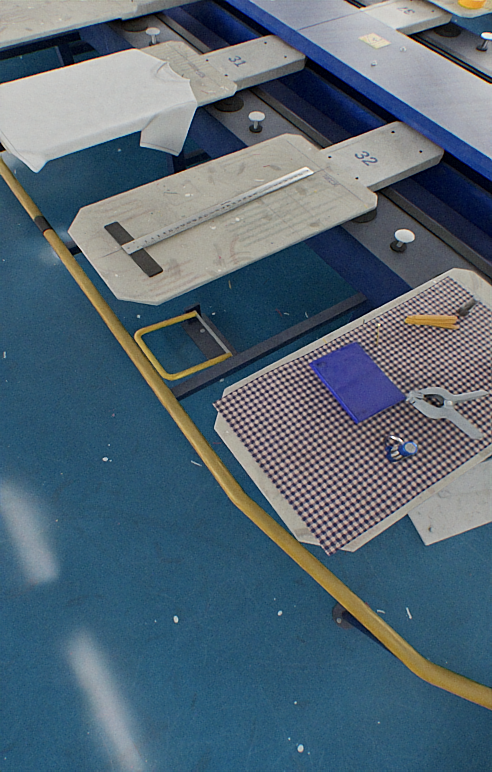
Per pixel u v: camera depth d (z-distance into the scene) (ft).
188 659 4.526
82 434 5.669
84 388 5.984
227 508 5.260
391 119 5.100
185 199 3.860
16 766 4.104
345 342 3.167
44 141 4.191
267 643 4.606
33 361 6.171
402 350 3.145
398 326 3.244
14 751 4.156
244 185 3.964
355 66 4.846
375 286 4.206
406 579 4.925
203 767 4.128
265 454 2.756
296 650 4.582
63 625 4.648
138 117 4.388
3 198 7.747
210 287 6.863
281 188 3.954
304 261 7.162
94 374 6.090
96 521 5.158
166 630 4.644
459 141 4.259
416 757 4.194
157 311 6.623
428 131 4.418
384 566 4.985
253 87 5.171
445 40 5.816
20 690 4.379
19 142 4.175
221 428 2.837
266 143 4.266
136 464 5.495
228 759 4.159
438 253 3.975
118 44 5.917
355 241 4.064
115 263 3.489
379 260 3.932
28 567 4.908
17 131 4.257
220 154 5.279
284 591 4.843
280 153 4.195
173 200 3.851
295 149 4.229
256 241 3.632
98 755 4.155
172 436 5.681
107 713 4.305
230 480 3.381
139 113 4.434
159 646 4.575
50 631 4.620
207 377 3.953
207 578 4.891
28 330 6.419
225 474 3.400
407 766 4.161
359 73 4.785
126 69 4.821
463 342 3.189
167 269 3.468
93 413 5.811
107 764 4.125
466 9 5.690
